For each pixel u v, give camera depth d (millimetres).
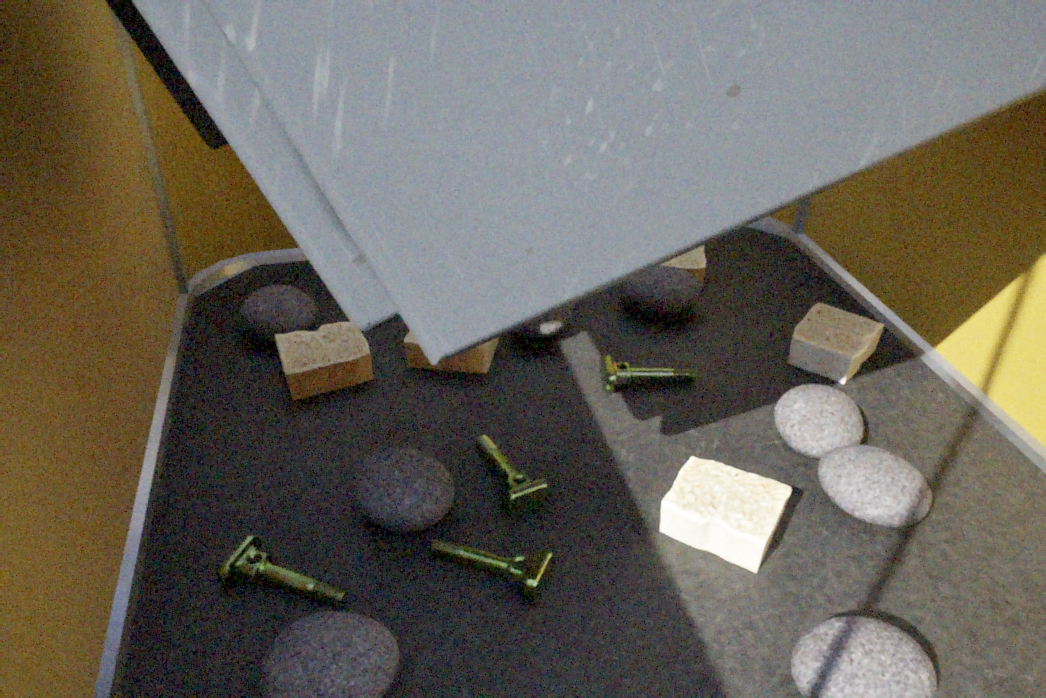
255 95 270
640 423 590
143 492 518
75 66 490
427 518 484
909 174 664
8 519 333
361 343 625
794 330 694
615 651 435
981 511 522
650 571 479
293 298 661
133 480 512
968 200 601
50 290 420
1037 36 309
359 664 387
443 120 277
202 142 706
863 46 296
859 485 496
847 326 652
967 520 516
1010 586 473
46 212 425
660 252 324
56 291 428
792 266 786
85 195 485
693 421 593
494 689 416
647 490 534
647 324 699
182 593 463
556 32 269
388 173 282
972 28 302
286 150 282
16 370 365
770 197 321
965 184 603
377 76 264
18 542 340
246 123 274
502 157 288
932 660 433
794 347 644
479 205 296
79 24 509
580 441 573
